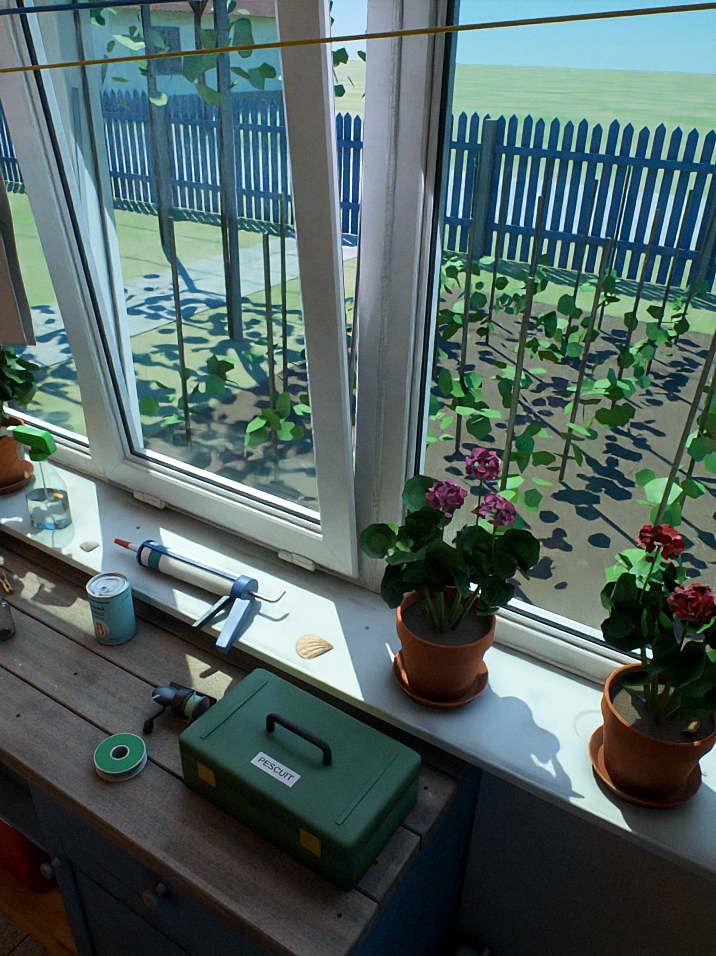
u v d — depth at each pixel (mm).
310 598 1404
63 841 1251
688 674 875
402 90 1007
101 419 1597
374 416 1256
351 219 8314
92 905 1314
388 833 1032
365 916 956
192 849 1031
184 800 1098
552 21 543
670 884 1158
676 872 1142
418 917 1198
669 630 971
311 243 1066
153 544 1461
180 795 1105
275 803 987
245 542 1557
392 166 1054
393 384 1209
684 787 1052
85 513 1639
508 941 1440
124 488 1722
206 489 1543
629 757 1003
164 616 1450
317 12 888
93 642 1382
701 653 872
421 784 1131
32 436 1485
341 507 1324
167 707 1251
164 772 1139
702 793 1050
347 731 1088
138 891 1160
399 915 1091
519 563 1069
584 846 1225
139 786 1116
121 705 1253
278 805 984
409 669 1180
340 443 1242
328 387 1192
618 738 1004
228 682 1303
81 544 1531
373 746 1066
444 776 1144
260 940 945
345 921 950
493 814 1313
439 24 956
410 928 1173
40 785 1141
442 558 1010
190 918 1093
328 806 980
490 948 1481
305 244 1072
